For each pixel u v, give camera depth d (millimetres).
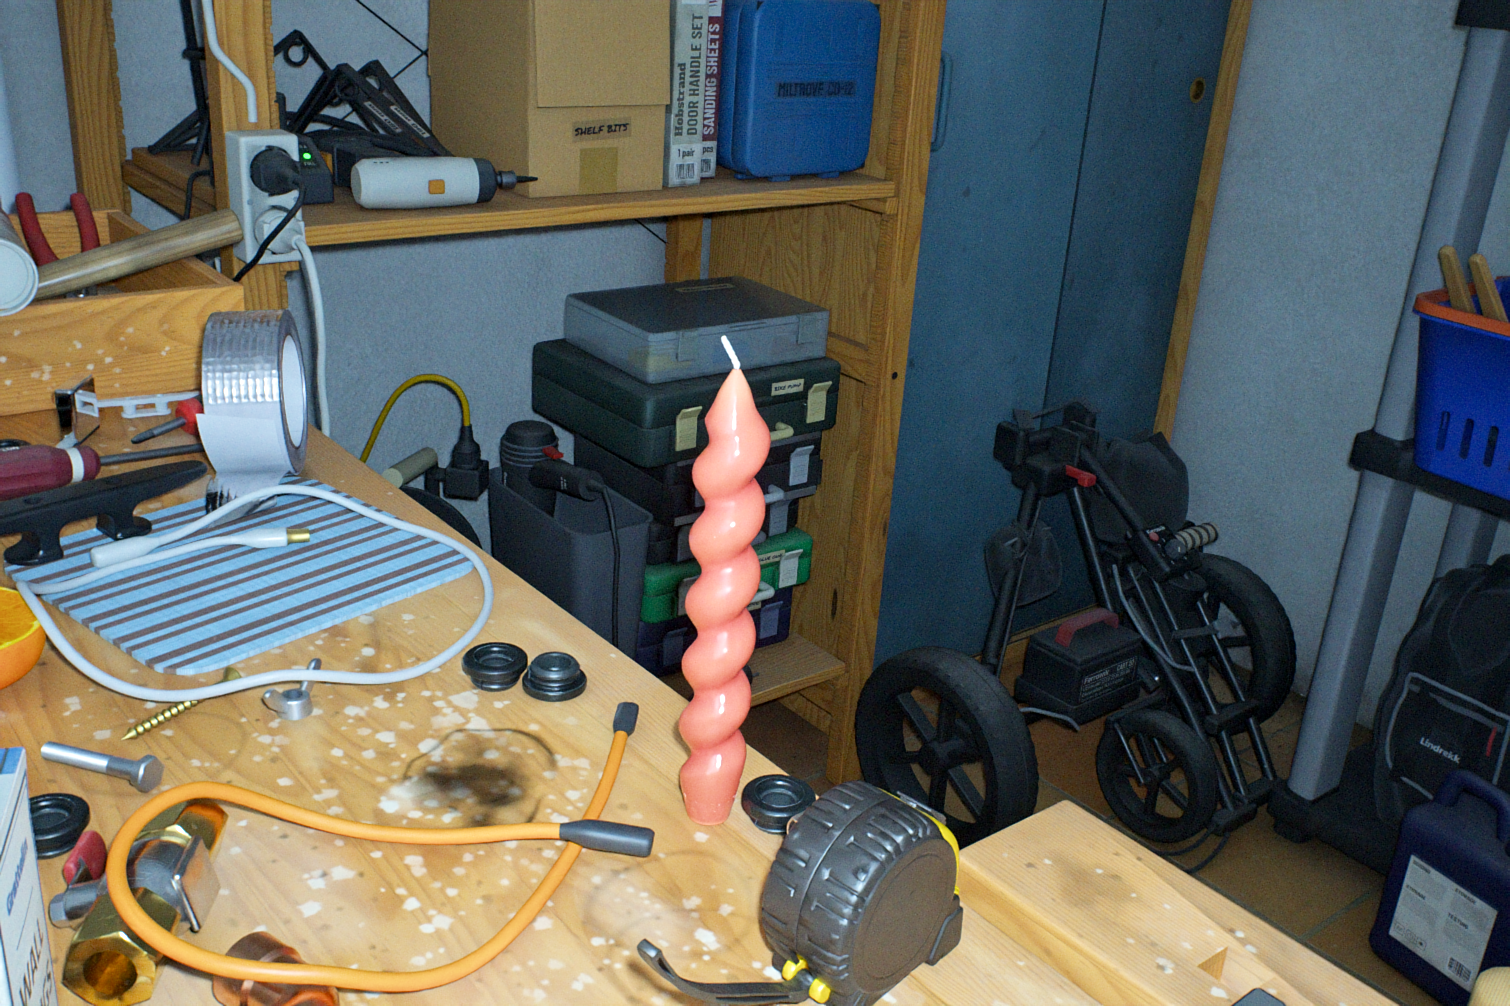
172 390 1017
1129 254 2403
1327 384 2387
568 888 541
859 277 2033
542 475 1868
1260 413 2491
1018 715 1881
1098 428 2517
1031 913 550
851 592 2036
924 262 2072
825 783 2168
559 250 2142
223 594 734
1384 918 1855
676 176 1665
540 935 516
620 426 1802
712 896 543
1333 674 2003
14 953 345
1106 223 2336
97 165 1649
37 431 932
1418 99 2180
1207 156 2436
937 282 2104
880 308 1879
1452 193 1752
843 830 477
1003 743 1852
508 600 757
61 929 501
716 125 1713
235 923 510
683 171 1670
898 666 1963
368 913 520
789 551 2022
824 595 2231
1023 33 2041
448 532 831
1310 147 2331
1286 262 2399
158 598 725
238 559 773
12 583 736
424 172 1430
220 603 725
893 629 2314
